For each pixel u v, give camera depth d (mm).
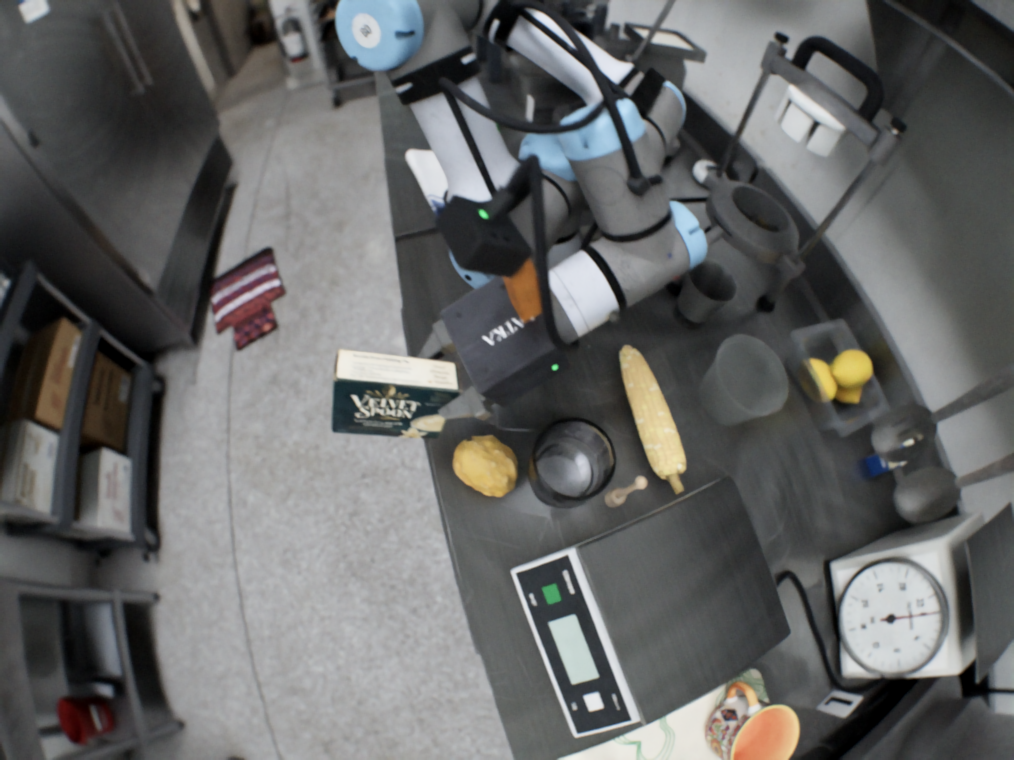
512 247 209
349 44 223
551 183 395
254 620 1090
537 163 190
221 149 1754
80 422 843
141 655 936
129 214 958
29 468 633
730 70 647
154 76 973
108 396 1106
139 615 1009
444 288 582
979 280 307
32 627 598
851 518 451
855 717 317
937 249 368
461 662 1101
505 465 421
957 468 383
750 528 382
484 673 1089
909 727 243
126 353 1161
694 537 378
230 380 1475
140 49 827
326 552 1225
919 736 220
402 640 1120
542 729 343
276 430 1399
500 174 327
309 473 1339
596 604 353
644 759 321
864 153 440
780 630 331
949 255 349
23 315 830
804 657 369
